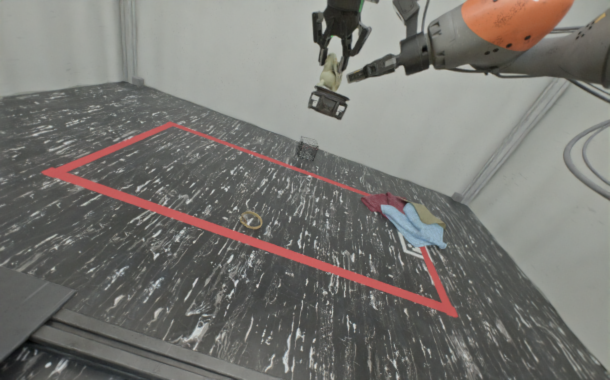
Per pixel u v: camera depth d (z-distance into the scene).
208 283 0.475
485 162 1.205
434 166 1.250
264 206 0.732
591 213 0.755
